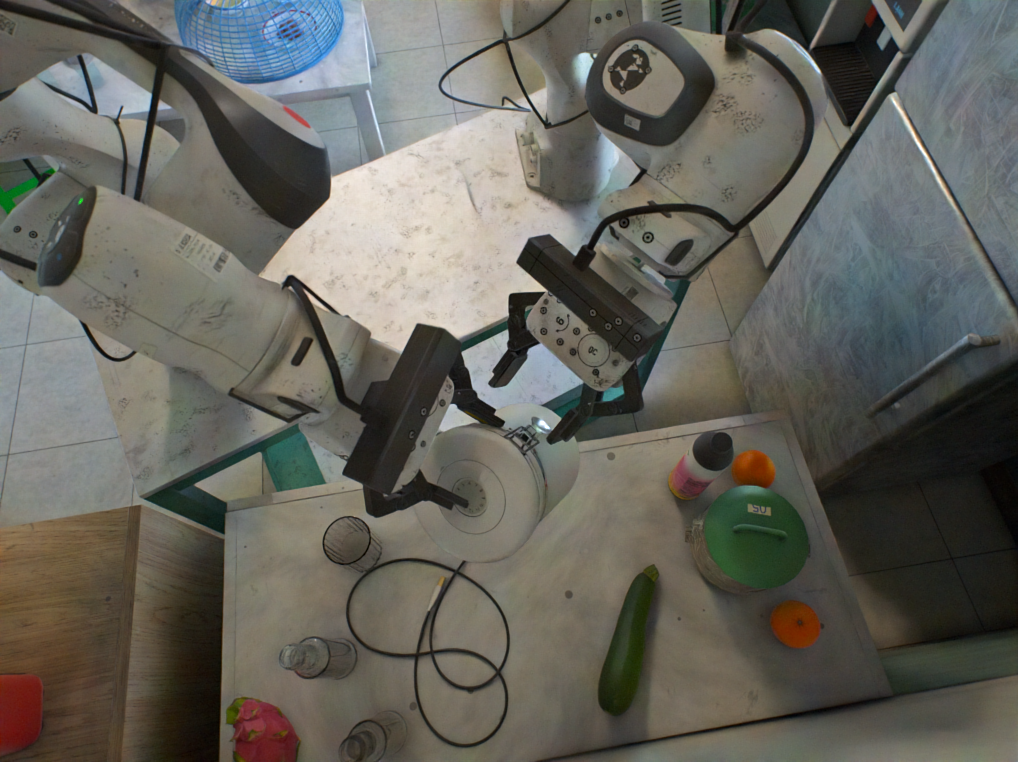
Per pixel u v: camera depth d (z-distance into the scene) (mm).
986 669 1014
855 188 1367
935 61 1106
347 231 1197
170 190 456
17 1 431
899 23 1493
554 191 1210
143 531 954
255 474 2060
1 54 452
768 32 475
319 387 415
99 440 2118
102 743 834
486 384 1898
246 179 445
